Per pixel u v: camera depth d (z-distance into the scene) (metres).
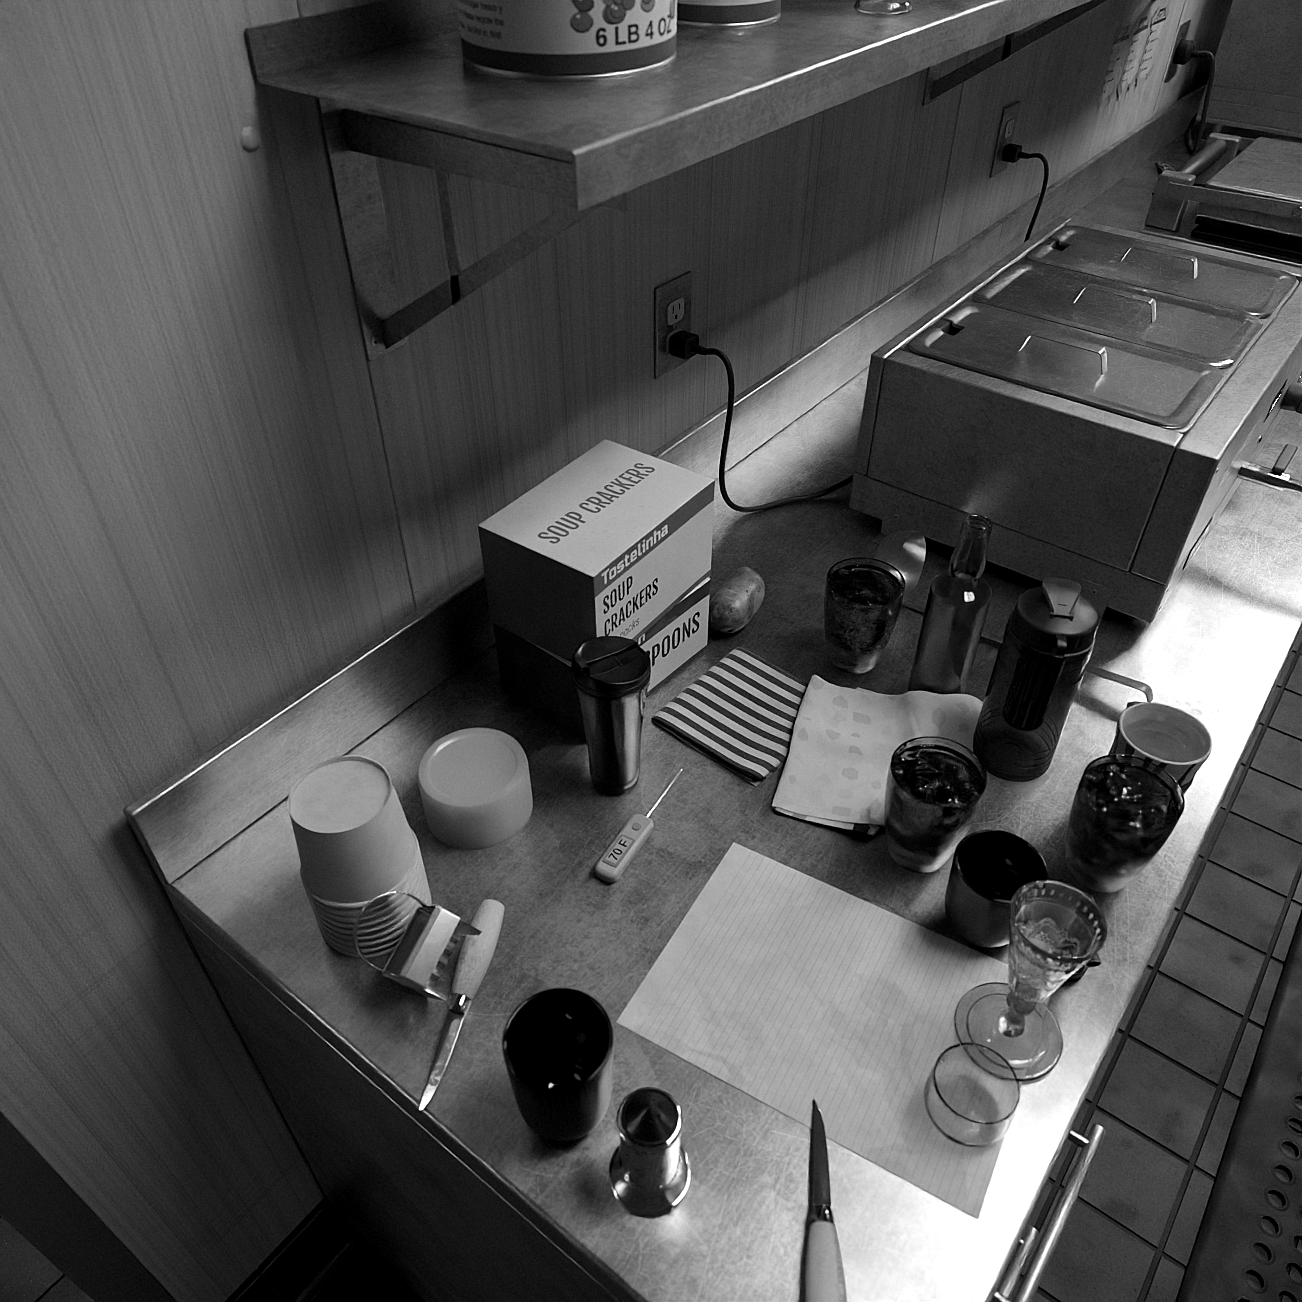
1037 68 1.846
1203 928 1.938
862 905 0.914
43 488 0.727
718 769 1.037
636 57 0.716
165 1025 1.050
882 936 0.891
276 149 0.763
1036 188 2.093
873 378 1.230
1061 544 1.192
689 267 1.242
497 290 1.003
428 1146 0.828
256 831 0.980
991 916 0.830
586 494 1.015
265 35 0.717
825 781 1.016
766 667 1.140
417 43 0.806
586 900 0.920
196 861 0.948
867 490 1.323
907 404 1.220
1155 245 1.468
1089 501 1.143
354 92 0.692
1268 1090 1.692
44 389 0.700
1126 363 1.196
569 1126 0.722
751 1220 0.720
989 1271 0.695
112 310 0.715
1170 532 1.104
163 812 0.893
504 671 1.101
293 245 0.807
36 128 0.633
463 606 1.109
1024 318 1.281
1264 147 1.907
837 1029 0.826
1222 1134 1.650
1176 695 1.115
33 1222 1.004
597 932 0.895
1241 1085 1.710
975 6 0.916
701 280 1.274
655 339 1.243
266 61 0.725
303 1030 0.892
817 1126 0.765
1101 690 1.122
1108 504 1.131
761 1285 0.689
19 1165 0.959
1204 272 1.402
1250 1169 1.597
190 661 0.890
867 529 1.352
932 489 1.261
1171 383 1.159
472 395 1.035
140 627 0.837
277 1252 1.396
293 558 0.936
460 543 1.113
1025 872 0.868
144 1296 1.197
